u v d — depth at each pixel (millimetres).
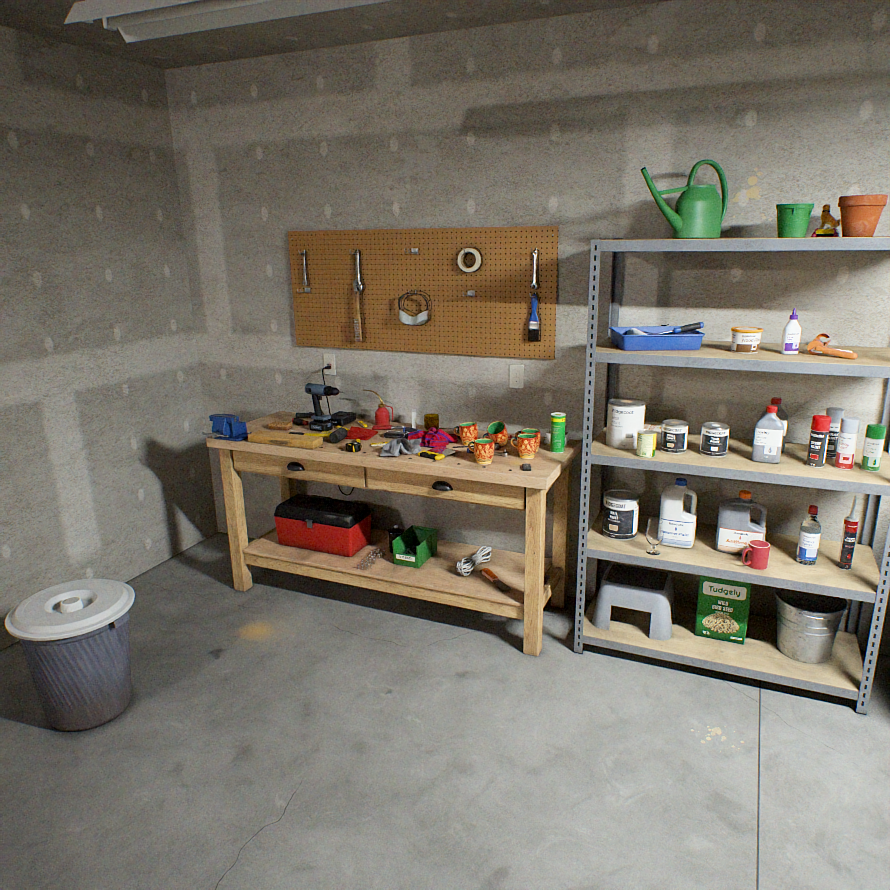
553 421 3223
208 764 2585
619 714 2823
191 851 2218
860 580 2761
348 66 3450
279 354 4074
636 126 3018
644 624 3284
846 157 2754
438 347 3639
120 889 2091
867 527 3052
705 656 3029
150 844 2246
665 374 3247
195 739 2716
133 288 3825
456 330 3574
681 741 2668
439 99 3319
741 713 2819
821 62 2705
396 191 3526
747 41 2781
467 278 3477
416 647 3305
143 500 4038
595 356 2841
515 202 3307
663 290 3153
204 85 3795
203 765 2581
